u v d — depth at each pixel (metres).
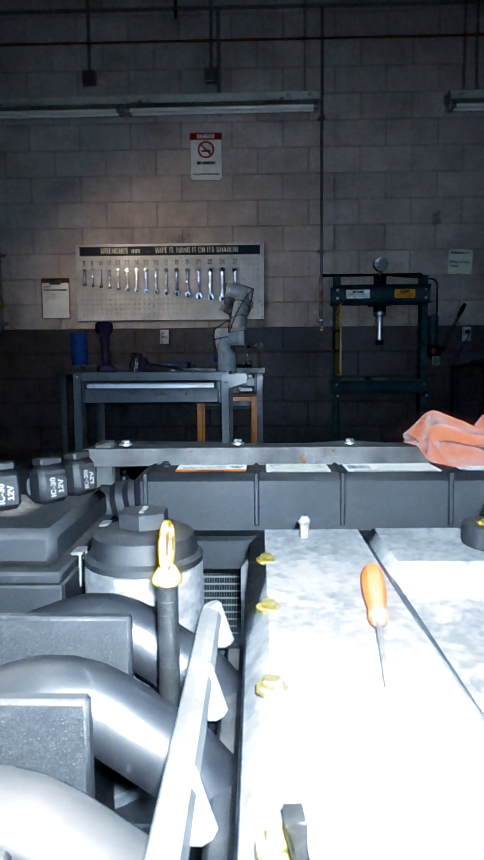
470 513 0.708
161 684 0.364
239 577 0.795
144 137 4.791
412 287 4.435
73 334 4.618
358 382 4.509
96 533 0.482
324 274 4.816
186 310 4.888
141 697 0.316
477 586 0.438
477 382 4.907
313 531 0.529
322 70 4.646
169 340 4.928
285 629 0.331
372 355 4.907
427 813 0.194
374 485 0.708
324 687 0.271
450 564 0.443
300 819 0.176
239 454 0.795
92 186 4.836
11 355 4.977
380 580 0.370
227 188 4.812
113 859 0.222
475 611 0.409
